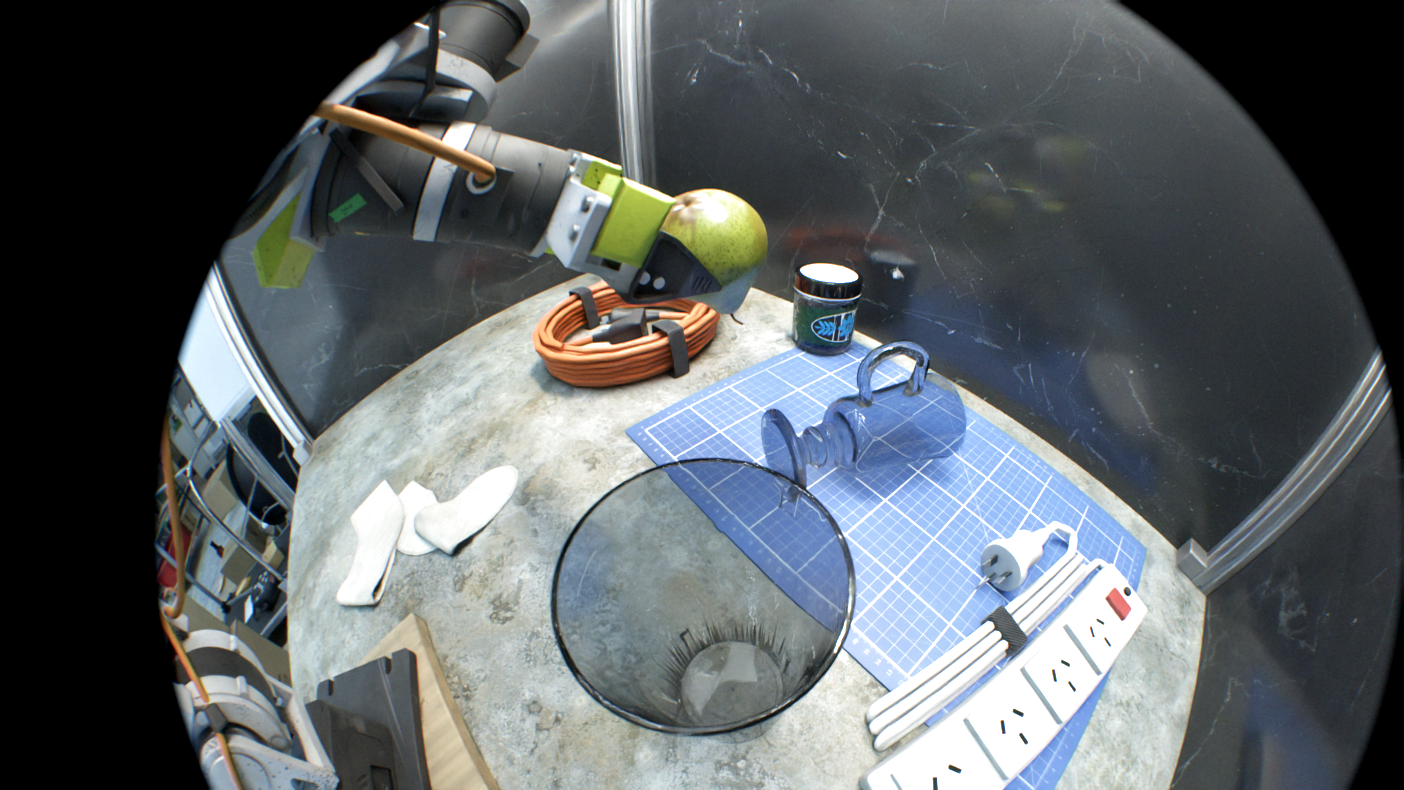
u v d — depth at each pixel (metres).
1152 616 0.263
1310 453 0.132
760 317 0.499
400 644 0.203
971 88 0.187
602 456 0.337
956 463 0.348
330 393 0.356
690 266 0.155
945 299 0.373
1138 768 0.189
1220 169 0.085
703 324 0.391
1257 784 0.091
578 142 0.421
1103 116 0.131
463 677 0.215
